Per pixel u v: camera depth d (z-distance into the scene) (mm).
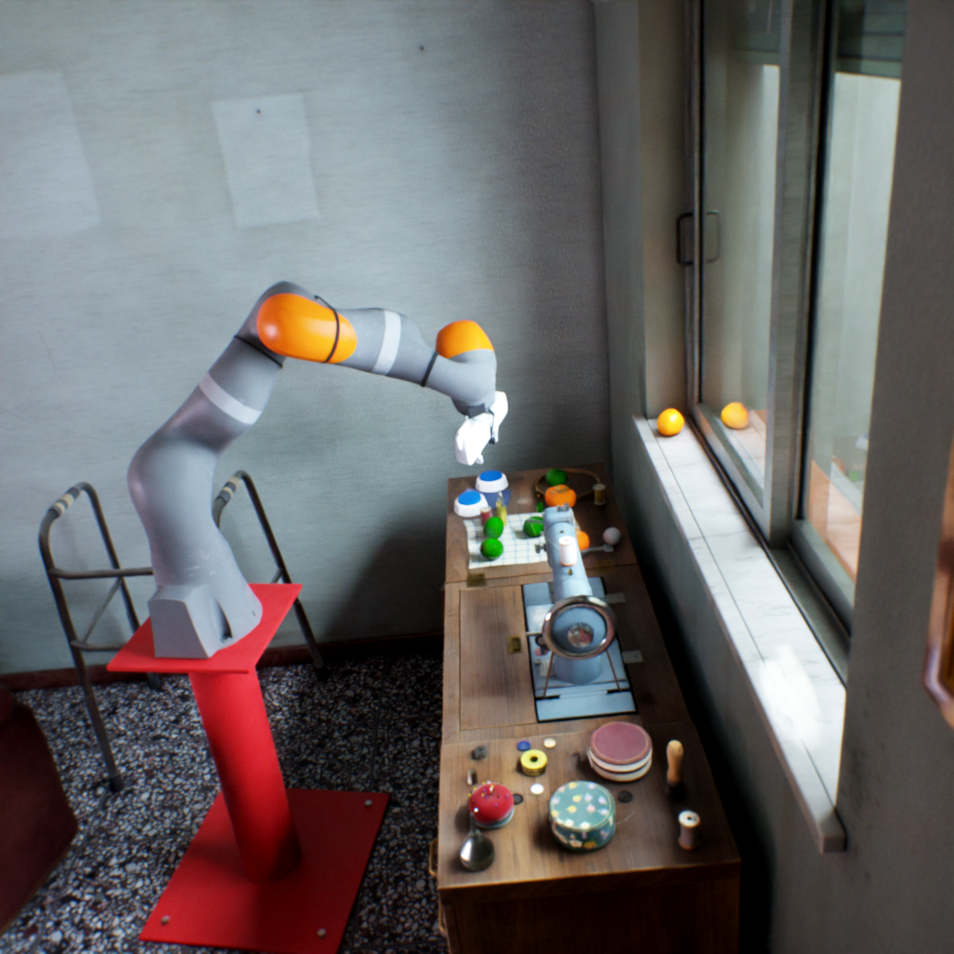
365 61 2417
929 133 710
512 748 1609
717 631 1632
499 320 2723
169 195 2549
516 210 2588
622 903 1391
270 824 2301
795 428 1516
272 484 2934
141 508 1874
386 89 2447
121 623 3145
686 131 1879
